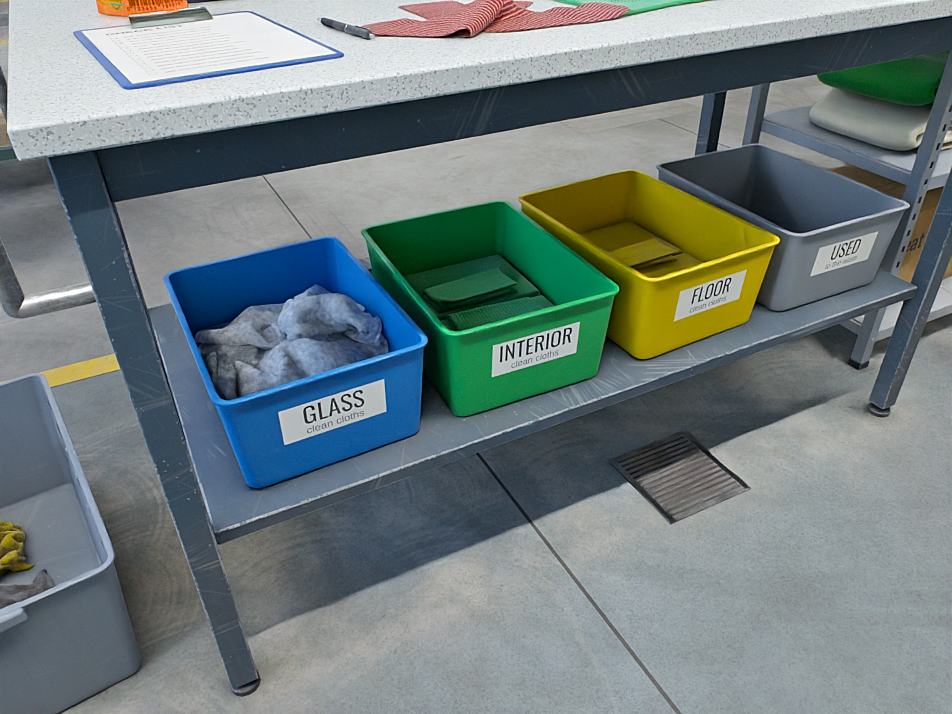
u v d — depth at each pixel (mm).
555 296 1339
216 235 2502
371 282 1194
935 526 1400
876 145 1713
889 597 1272
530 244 1385
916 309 1510
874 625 1227
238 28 920
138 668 1177
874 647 1194
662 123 3412
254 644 1216
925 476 1510
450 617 1253
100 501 1489
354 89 735
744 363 1844
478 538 1394
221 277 1269
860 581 1300
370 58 799
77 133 644
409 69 757
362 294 1249
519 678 1159
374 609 1268
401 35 882
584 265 1231
